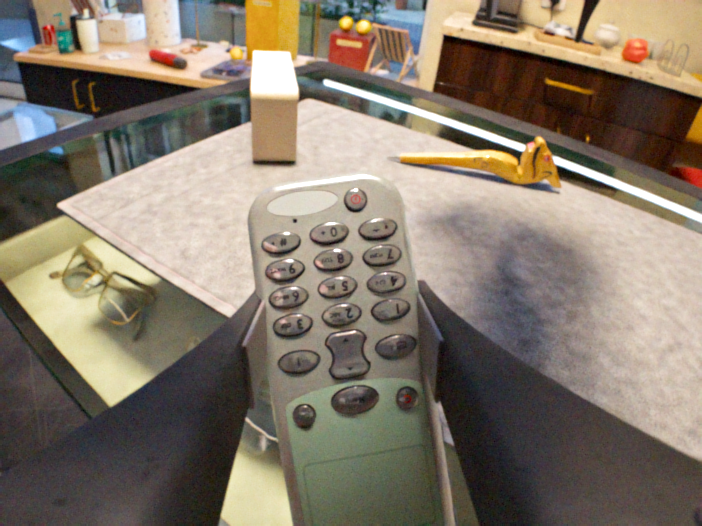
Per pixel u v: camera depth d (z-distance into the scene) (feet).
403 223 0.420
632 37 4.530
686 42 4.586
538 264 1.049
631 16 4.648
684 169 4.866
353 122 1.660
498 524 0.199
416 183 1.313
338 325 0.403
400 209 0.422
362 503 0.386
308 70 2.234
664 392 0.761
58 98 6.279
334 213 0.416
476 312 0.892
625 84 3.955
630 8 4.604
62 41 5.882
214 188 1.173
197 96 1.777
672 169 4.974
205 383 0.259
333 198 0.418
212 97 1.781
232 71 5.738
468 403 0.256
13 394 0.632
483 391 0.248
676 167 4.978
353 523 0.383
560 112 4.309
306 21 12.553
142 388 0.252
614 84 3.989
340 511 0.384
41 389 0.649
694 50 4.600
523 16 5.045
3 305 0.825
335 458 0.389
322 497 0.384
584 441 0.198
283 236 0.407
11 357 0.686
